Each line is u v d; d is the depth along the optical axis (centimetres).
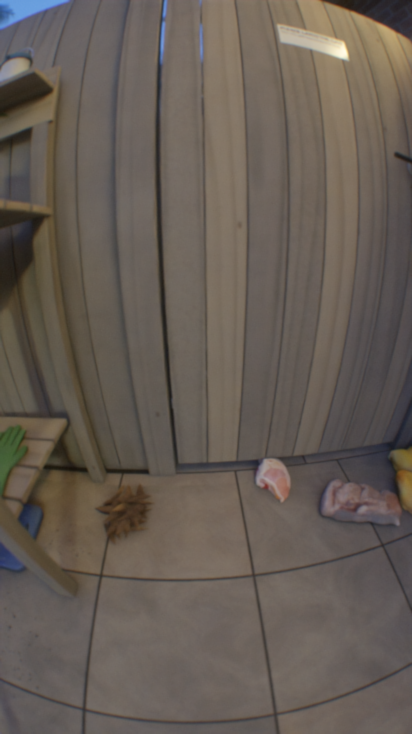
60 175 47.2
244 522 72.2
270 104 40.7
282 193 52.6
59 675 26.5
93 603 47.2
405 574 46.8
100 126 42.0
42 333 65.8
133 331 65.7
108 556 60.7
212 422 81.5
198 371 73.3
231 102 40.7
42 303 56.8
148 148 45.2
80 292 61.8
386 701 14.9
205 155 47.9
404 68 25.0
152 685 29.0
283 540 65.4
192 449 86.3
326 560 57.5
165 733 16.9
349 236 57.2
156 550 63.7
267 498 79.9
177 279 61.8
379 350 72.7
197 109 41.7
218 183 51.4
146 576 56.2
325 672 28.7
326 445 89.2
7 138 36.1
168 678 31.1
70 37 22.6
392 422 87.0
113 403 77.0
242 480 87.5
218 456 88.3
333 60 30.2
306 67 33.1
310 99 39.0
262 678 30.4
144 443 82.4
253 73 35.7
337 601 45.7
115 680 28.9
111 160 47.0
